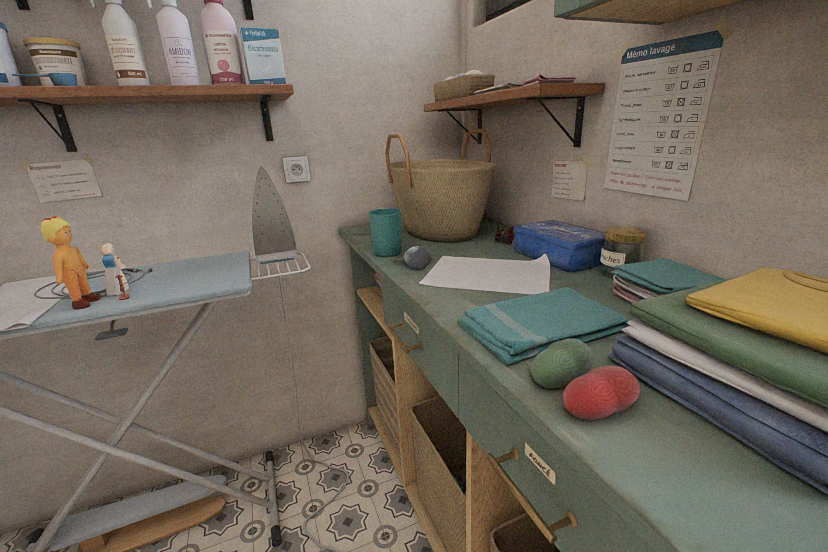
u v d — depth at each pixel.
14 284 1.082
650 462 0.402
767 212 0.668
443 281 0.899
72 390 1.291
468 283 0.881
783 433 0.380
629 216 0.917
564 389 0.518
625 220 0.929
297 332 1.528
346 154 1.390
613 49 0.880
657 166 0.832
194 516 1.356
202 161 1.231
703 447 0.417
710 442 0.423
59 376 1.265
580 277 0.885
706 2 0.639
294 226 1.399
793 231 0.640
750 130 0.670
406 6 1.316
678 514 0.348
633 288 0.734
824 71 0.574
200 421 1.490
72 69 0.972
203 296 0.964
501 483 0.827
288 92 1.069
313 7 1.217
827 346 0.391
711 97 0.716
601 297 0.780
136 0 1.058
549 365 0.503
